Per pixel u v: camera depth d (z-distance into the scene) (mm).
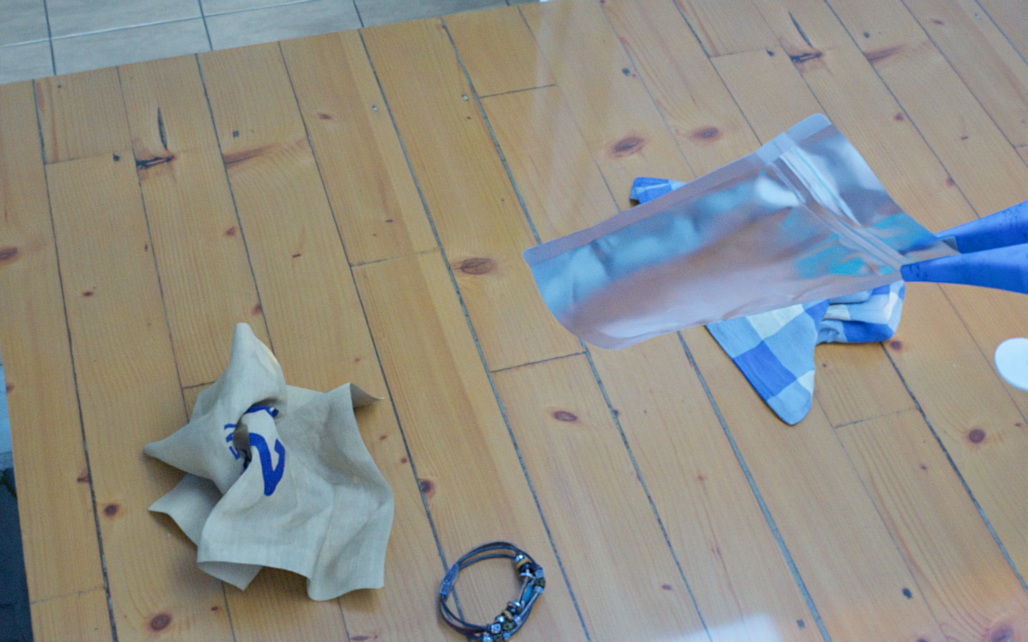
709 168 1446
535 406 1247
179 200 1387
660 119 1490
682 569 1149
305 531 1115
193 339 1278
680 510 1185
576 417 1241
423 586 1130
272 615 1107
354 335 1289
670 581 1142
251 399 1122
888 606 1135
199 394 1236
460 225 1381
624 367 1278
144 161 1419
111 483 1178
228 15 2826
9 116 1453
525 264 1352
